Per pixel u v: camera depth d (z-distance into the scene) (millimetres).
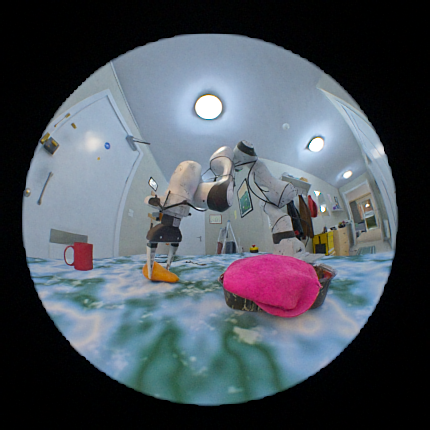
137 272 283
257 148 1240
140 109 504
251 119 772
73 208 248
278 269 105
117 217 710
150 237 198
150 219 1426
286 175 1113
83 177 294
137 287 173
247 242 1564
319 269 100
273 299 74
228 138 1117
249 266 135
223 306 136
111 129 381
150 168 1304
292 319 60
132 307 95
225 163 342
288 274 89
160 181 1745
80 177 268
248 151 399
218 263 537
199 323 91
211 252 2560
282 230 370
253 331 65
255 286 95
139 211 1123
